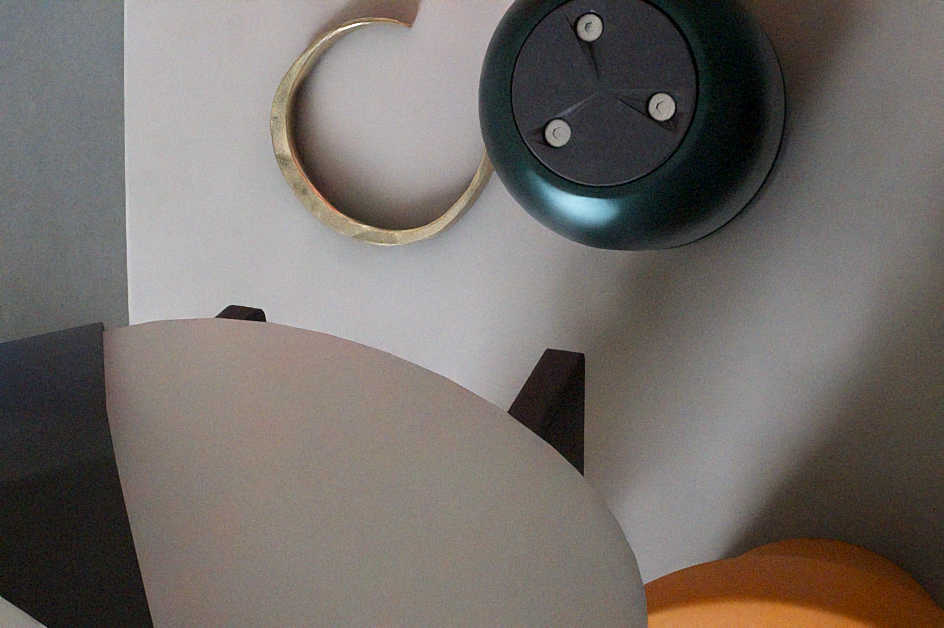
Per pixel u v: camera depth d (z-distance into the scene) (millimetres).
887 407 262
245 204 326
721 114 211
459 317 303
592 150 218
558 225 230
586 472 292
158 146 337
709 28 210
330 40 307
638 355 285
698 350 279
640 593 93
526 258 294
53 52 1505
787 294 269
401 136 305
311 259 319
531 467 90
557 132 222
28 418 57
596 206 220
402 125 305
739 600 179
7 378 73
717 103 210
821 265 265
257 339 94
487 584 77
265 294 326
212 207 331
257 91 322
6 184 1556
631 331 285
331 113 313
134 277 344
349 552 73
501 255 297
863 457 265
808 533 271
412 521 78
